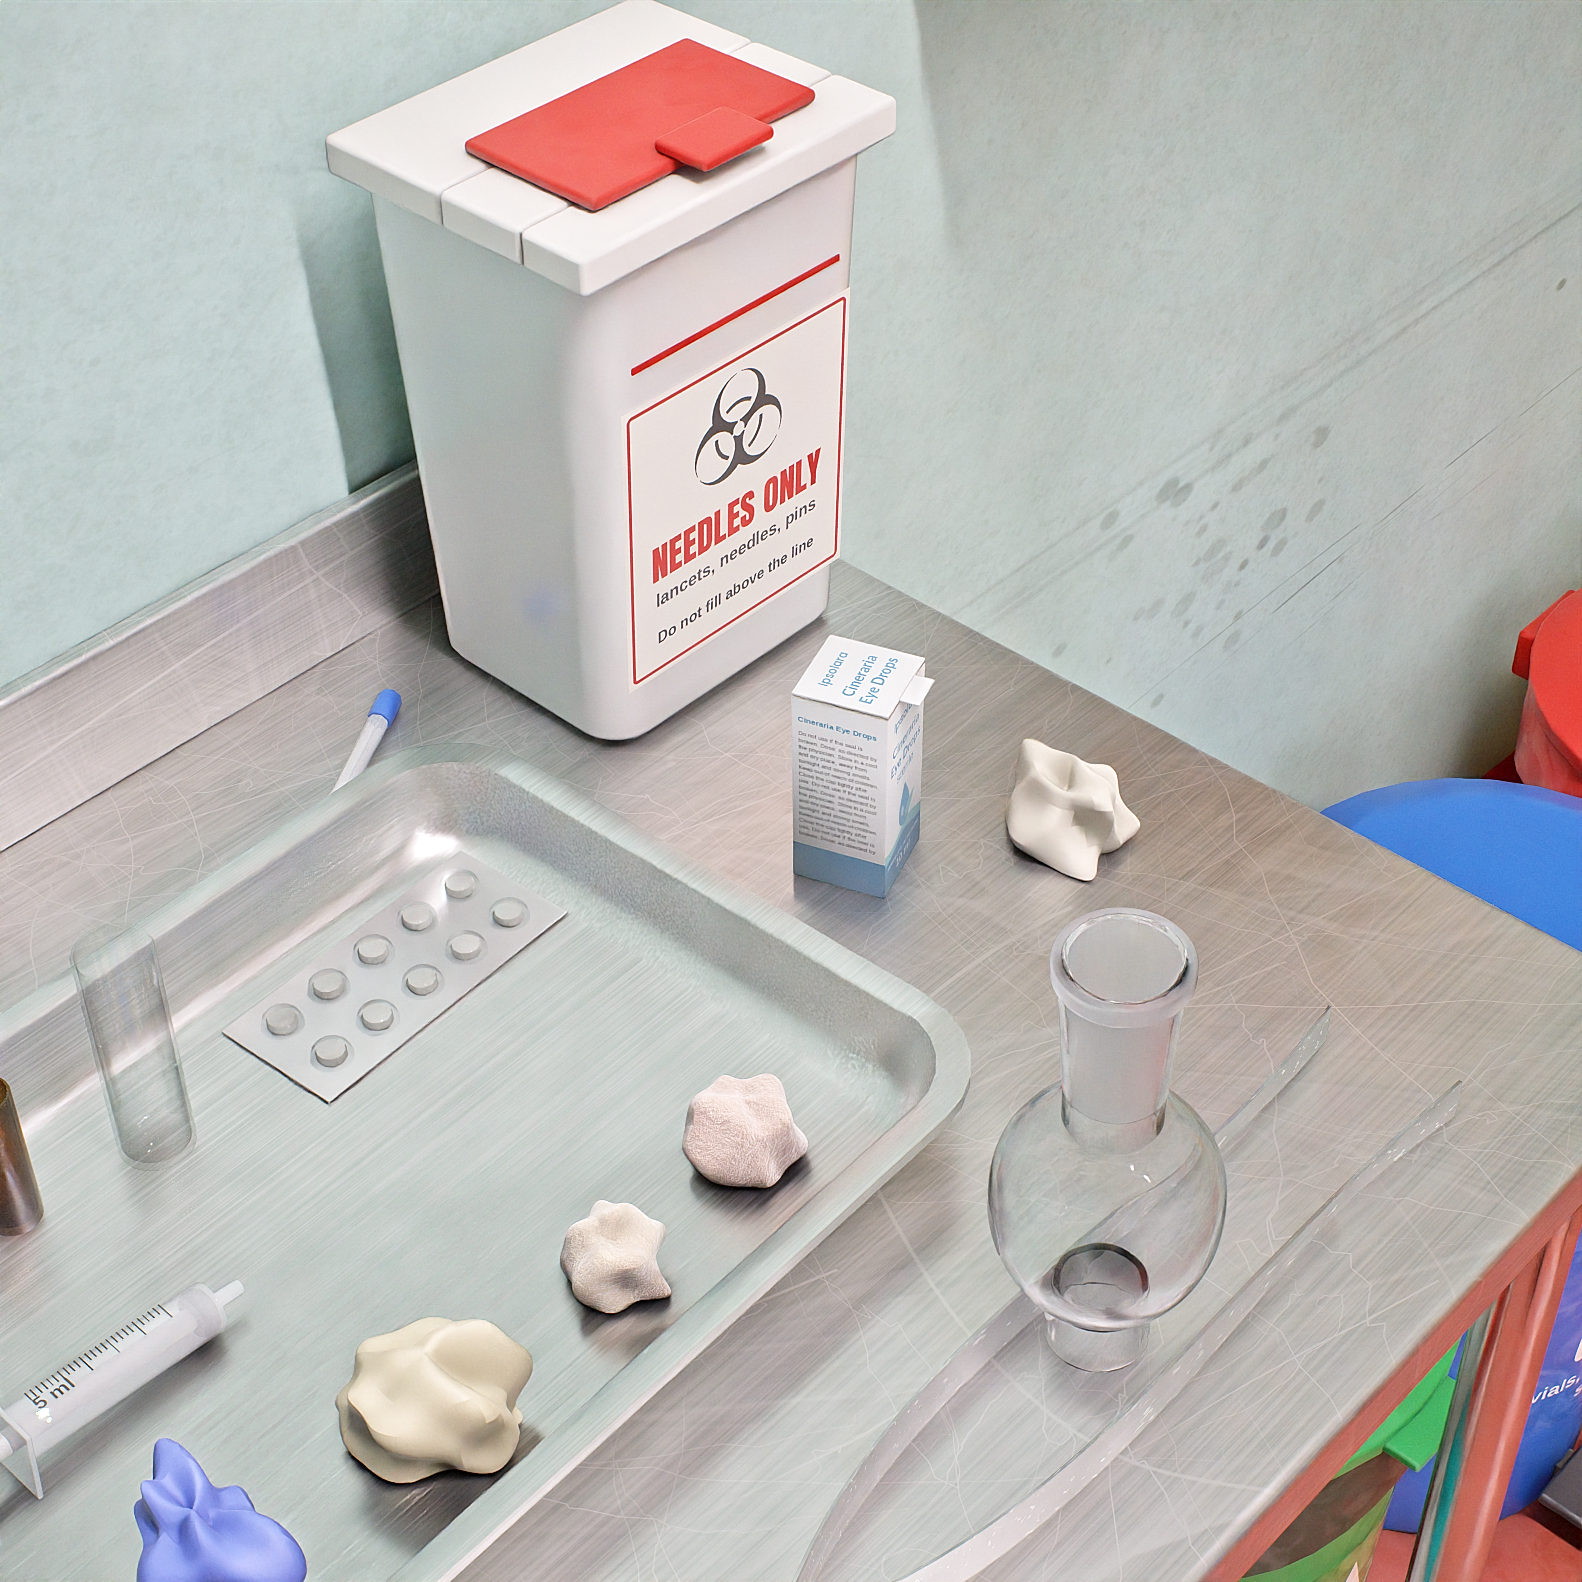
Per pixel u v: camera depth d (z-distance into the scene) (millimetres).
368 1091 724
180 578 822
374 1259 680
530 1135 711
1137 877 790
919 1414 638
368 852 783
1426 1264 680
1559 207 1462
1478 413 1504
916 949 768
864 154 982
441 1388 616
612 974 757
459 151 747
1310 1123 716
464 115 764
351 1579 610
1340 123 1238
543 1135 711
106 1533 620
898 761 759
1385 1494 1241
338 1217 691
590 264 704
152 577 814
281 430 826
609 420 750
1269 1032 742
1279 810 812
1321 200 1257
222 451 812
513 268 731
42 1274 677
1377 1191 698
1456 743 1710
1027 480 1171
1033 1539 620
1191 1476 633
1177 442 1257
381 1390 624
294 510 846
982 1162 707
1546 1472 1541
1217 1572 619
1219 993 753
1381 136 1273
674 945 759
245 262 785
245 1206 694
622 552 783
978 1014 748
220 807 817
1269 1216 692
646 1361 625
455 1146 709
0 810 793
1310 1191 699
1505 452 1558
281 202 786
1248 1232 688
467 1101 721
